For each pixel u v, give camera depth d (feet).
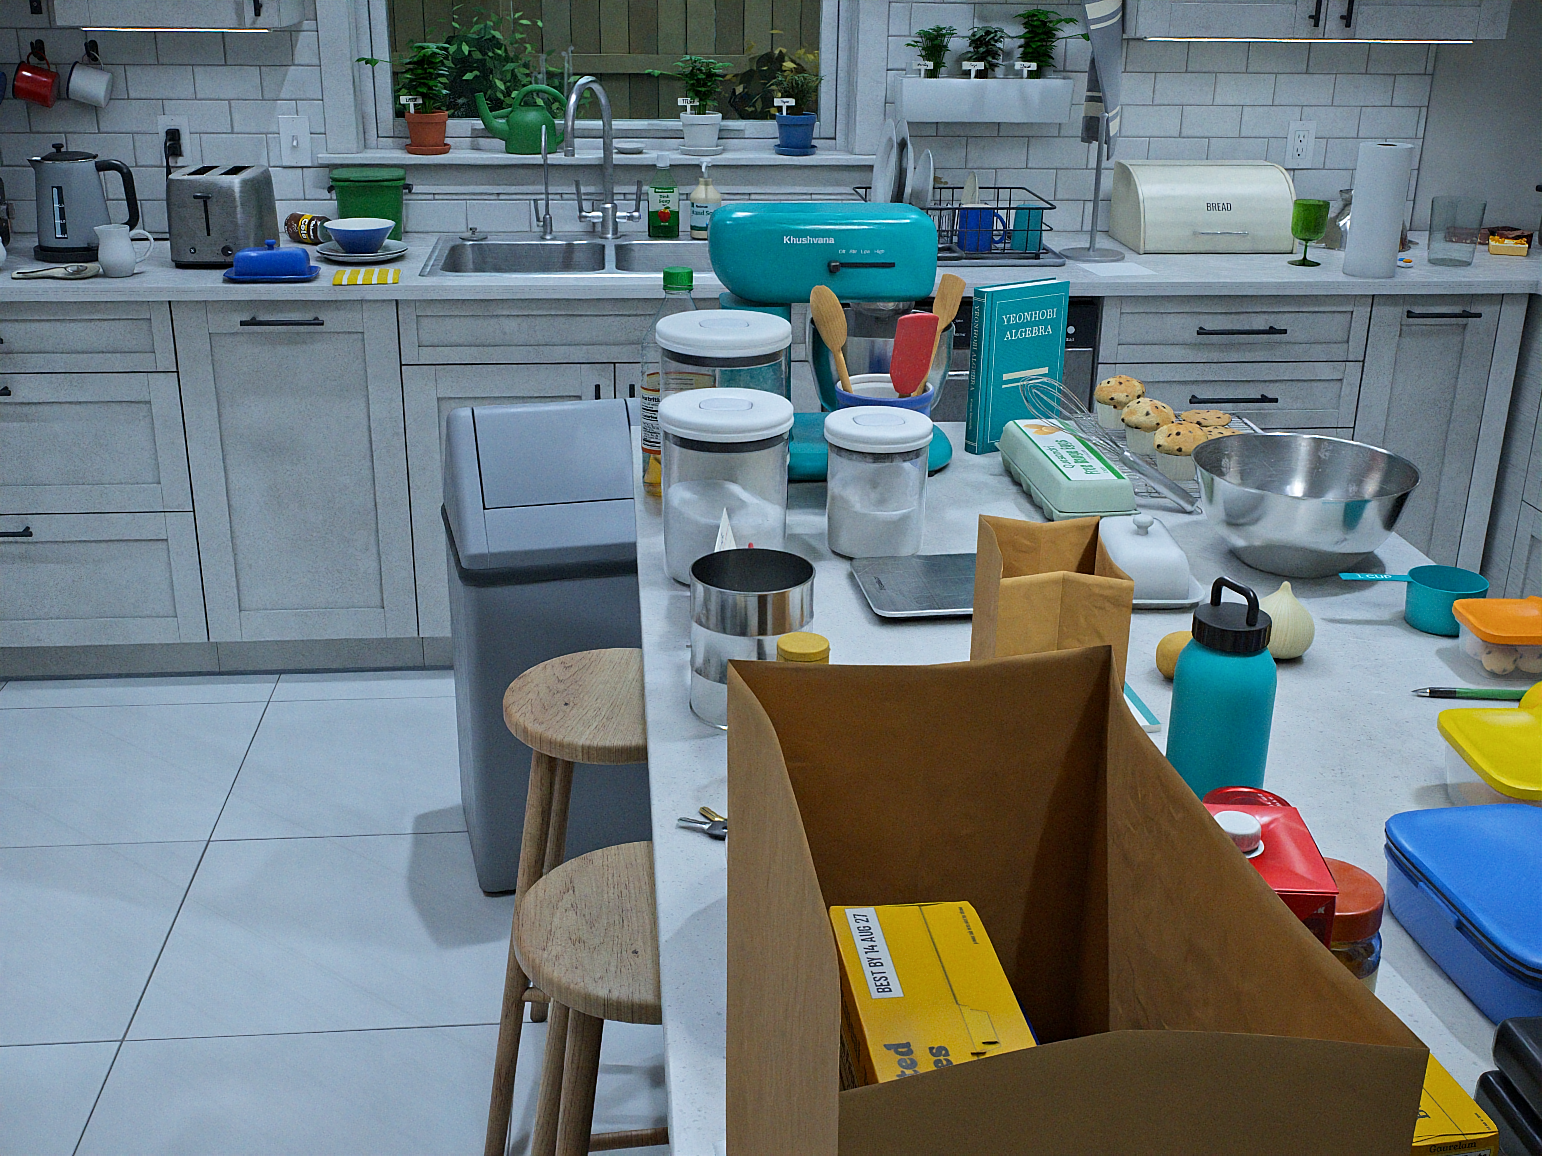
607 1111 7.937
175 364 11.391
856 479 6.580
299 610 12.120
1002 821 2.805
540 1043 8.413
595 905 5.744
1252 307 11.968
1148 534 6.177
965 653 5.627
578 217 13.240
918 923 2.382
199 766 11.120
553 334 11.588
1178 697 4.100
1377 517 6.088
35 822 10.399
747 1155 2.861
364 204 12.450
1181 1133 1.830
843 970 2.287
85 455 11.583
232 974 8.932
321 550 11.990
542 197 13.155
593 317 11.572
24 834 10.261
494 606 9.015
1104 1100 1.812
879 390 7.039
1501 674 5.529
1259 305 11.968
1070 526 4.543
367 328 11.425
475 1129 7.806
